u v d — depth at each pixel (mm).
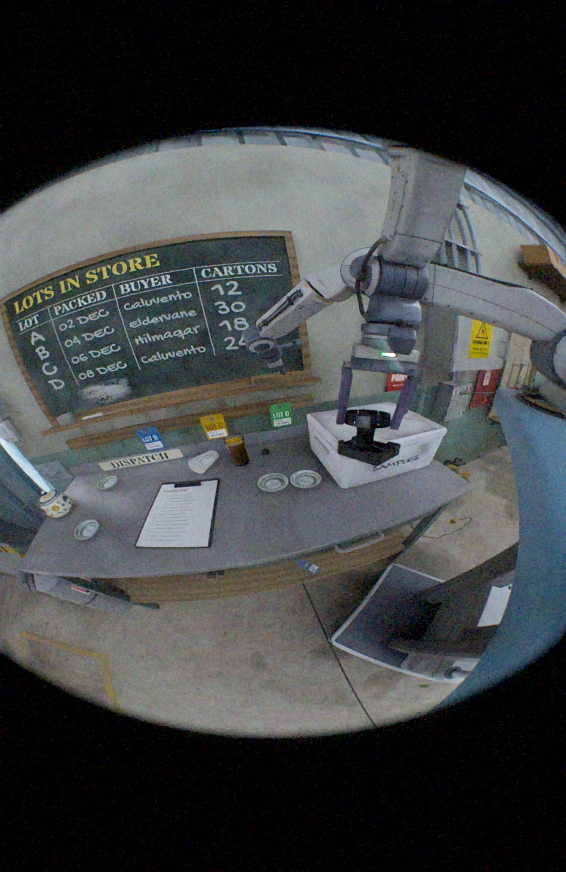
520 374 1087
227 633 681
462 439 1406
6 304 342
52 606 638
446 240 479
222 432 833
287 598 874
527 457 131
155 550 457
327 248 536
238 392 707
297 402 869
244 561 425
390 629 507
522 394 224
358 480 604
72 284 409
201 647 590
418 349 862
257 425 917
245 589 750
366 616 594
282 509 574
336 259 568
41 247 270
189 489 686
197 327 619
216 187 306
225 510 589
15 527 881
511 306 148
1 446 595
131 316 541
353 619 592
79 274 396
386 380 927
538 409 184
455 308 202
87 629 560
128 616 720
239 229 447
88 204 212
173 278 501
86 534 488
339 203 404
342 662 474
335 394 912
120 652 469
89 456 807
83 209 223
